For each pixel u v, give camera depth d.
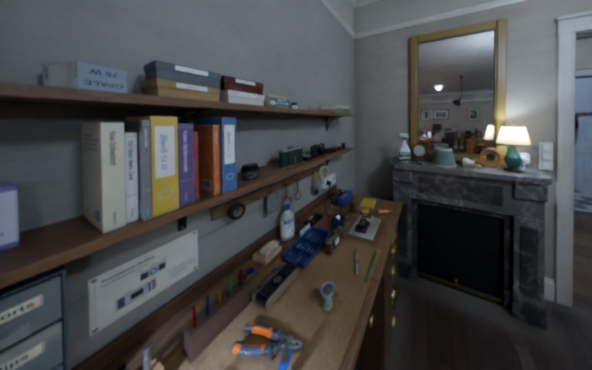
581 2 1.181
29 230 0.346
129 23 0.466
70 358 0.389
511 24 1.338
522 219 1.130
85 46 0.406
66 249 0.294
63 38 0.382
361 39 1.862
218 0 0.665
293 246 0.802
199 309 0.553
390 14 1.728
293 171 0.780
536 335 1.056
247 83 0.623
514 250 1.150
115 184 0.348
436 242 1.401
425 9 1.592
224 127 0.523
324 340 0.470
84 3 0.405
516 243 1.145
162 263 0.524
